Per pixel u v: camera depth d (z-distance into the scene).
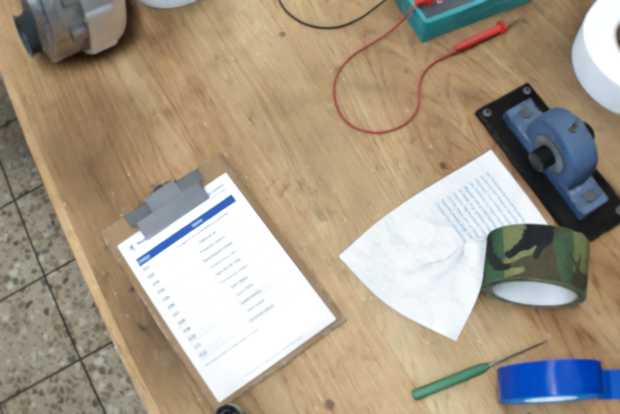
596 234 0.706
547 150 0.693
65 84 0.822
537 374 0.572
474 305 0.694
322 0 0.850
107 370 1.573
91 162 0.778
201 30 0.841
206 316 0.698
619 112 0.767
